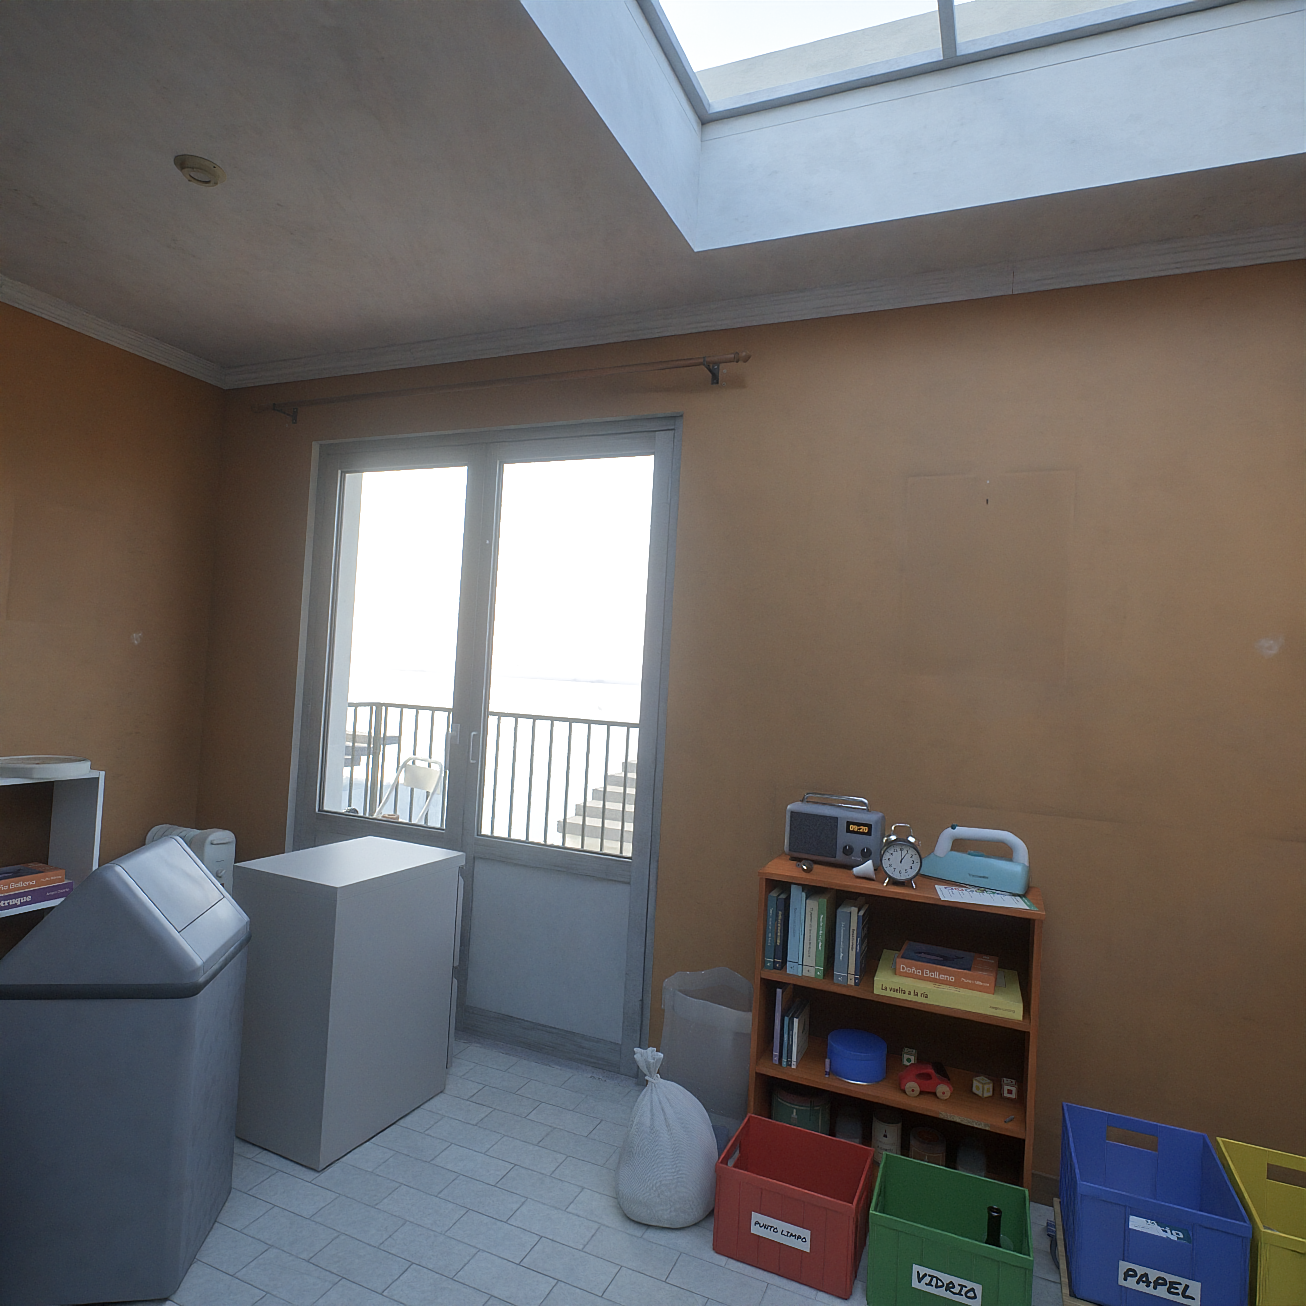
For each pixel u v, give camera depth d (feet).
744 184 7.079
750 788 7.992
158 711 10.435
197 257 7.859
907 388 7.581
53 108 5.785
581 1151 7.204
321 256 7.702
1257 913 6.358
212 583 11.054
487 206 6.709
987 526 7.255
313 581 10.497
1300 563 6.353
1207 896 6.490
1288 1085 6.233
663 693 8.523
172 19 4.905
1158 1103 6.555
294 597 10.458
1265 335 6.510
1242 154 5.648
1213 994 6.445
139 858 5.627
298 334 9.601
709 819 8.142
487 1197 6.508
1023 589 7.116
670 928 8.251
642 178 6.213
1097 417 6.952
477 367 9.502
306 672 10.472
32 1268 5.127
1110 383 6.925
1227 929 6.429
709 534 8.281
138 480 10.073
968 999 6.272
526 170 6.195
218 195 6.770
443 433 9.763
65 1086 5.174
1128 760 6.746
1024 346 7.203
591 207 6.639
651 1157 6.251
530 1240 6.046
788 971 6.870
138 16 4.897
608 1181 6.800
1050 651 7.011
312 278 8.160
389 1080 7.367
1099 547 6.901
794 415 7.991
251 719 10.655
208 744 10.943
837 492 7.791
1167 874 6.602
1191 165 5.765
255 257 7.794
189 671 10.809
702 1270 5.838
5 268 8.321
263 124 5.830
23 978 5.145
